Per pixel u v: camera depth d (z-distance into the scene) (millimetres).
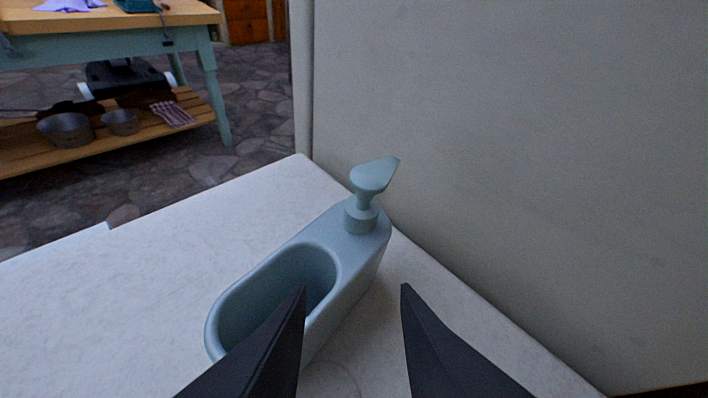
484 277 334
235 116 2097
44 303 242
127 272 272
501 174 260
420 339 71
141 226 313
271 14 3348
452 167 296
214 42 3129
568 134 207
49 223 1220
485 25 214
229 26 3073
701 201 172
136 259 283
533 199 248
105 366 215
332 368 234
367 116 356
